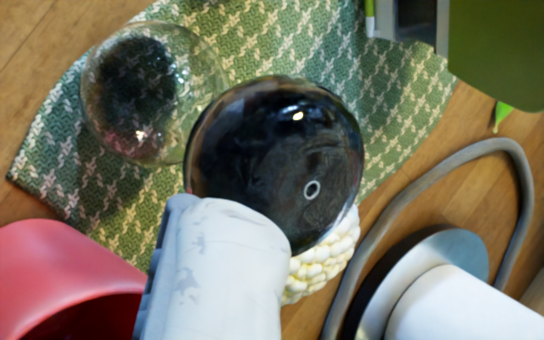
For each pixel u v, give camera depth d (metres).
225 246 0.063
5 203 0.348
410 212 0.562
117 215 0.390
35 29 0.325
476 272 0.626
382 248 0.557
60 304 0.273
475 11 0.353
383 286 0.545
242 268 0.062
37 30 0.325
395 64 0.483
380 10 0.431
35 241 0.326
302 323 0.531
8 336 0.267
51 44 0.332
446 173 0.553
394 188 0.537
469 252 0.605
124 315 0.369
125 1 0.346
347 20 0.440
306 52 0.429
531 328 0.509
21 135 0.340
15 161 0.340
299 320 0.528
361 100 0.476
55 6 0.326
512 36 0.338
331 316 0.540
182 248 0.063
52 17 0.327
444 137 0.551
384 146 0.508
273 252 0.065
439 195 0.578
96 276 0.292
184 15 0.367
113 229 0.391
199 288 0.058
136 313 0.361
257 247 0.065
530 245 0.711
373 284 0.548
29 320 0.269
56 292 0.280
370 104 0.483
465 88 0.544
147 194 0.397
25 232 0.337
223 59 0.394
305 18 0.418
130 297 0.362
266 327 0.058
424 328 0.542
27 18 0.321
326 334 0.543
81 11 0.335
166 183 0.403
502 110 0.570
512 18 0.334
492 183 0.621
